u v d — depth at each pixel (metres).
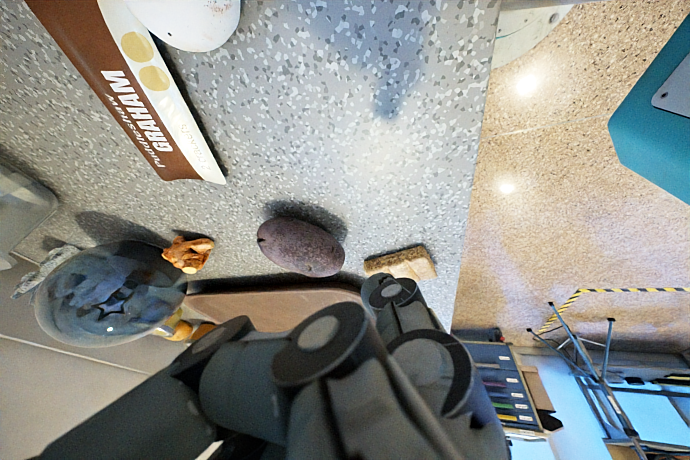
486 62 0.099
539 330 2.249
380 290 0.068
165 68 0.112
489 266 1.602
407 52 0.100
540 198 1.139
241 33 0.103
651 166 0.161
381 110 0.120
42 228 0.265
